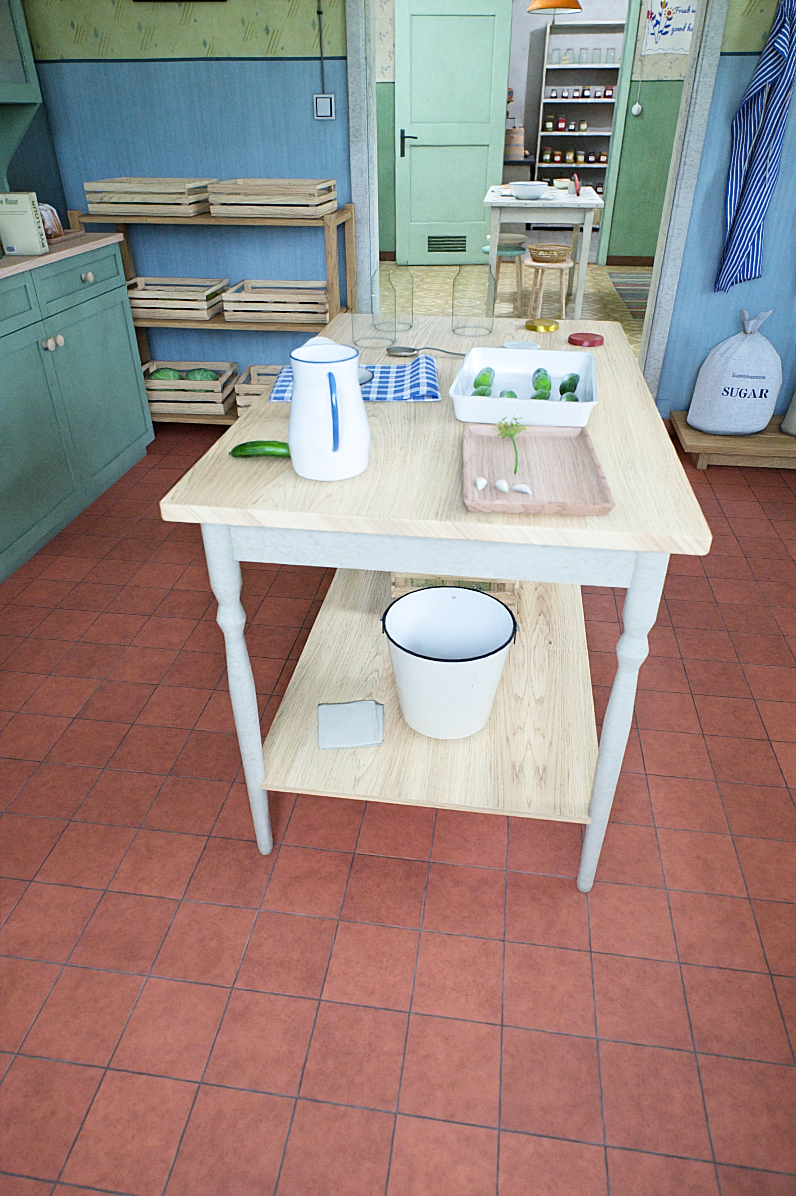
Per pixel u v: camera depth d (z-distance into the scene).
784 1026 1.217
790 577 2.391
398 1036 1.205
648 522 0.995
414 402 1.408
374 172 3.159
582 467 1.129
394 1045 1.194
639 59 6.374
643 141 6.680
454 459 1.176
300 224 2.807
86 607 2.254
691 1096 1.131
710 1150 1.072
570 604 1.895
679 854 1.500
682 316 3.174
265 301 3.160
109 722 1.828
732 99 2.758
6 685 1.947
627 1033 1.208
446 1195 1.028
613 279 6.636
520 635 1.783
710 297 3.121
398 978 1.286
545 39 8.611
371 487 1.089
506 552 1.065
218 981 1.282
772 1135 1.088
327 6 2.777
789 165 2.841
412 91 6.512
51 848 1.515
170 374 3.355
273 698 1.902
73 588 2.344
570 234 9.114
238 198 2.834
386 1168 1.055
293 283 3.249
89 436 2.727
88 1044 1.196
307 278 3.302
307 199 2.795
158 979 1.285
